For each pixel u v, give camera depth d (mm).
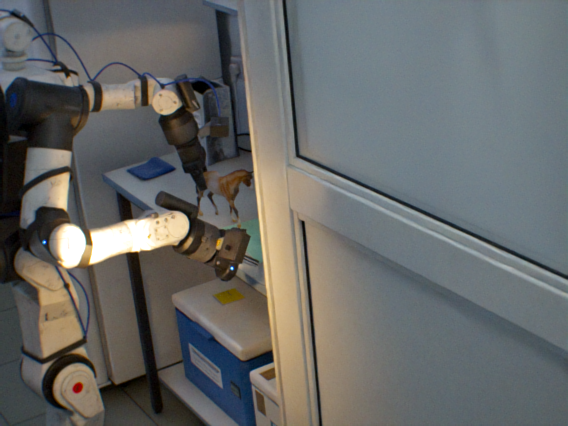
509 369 1685
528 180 1527
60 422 2713
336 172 1923
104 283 3567
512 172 1549
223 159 3301
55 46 3240
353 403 2121
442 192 1698
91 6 3247
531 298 1566
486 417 1772
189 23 3440
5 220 2417
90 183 3429
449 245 1691
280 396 2430
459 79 1584
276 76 1963
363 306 1985
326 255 2039
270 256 2185
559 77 1417
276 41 1937
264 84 2005
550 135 1463
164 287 3697
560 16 1382
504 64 1496
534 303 1564
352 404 2126
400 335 1912
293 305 2167
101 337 3638
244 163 3266
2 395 3777
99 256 2282
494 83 1525
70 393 2615
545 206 1513
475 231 1659
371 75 1759
